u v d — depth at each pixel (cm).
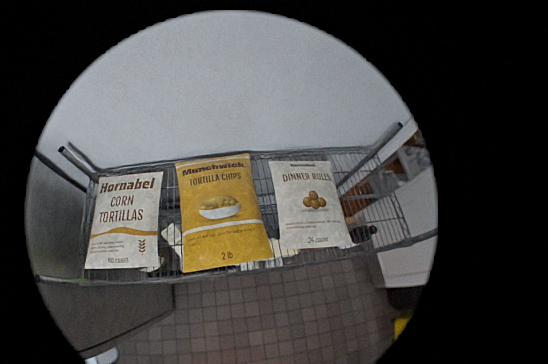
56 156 56.9
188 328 190.6
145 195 58.2
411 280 149.4
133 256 52.4
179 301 200.2
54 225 59.0
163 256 84.8
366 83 44.6
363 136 67.9
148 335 186.7
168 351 181.6
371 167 90.0
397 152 175.1
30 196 47.7
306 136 66.2
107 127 50.9
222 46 35.1
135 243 53.0
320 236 54.0
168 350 182.0
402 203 157.2
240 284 207.5
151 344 183.5
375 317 193.2
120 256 52.1
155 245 54.3
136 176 62.4
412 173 163.5
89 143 55.3
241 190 55.5
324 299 201.9
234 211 52.7
